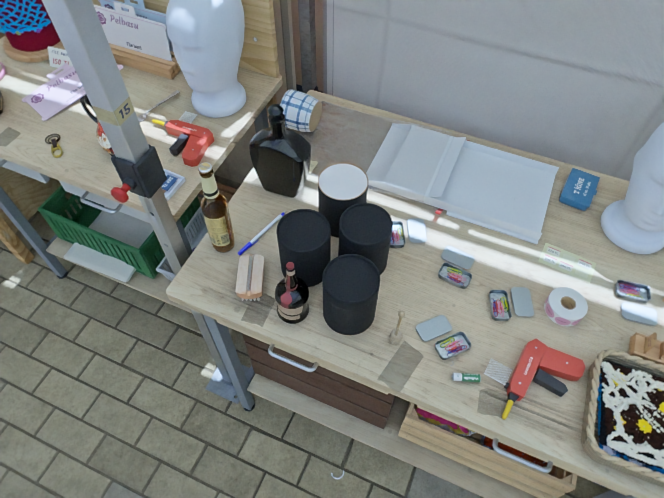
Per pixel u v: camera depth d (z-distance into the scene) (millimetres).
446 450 1322
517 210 1125
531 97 1201
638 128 1155
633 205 996
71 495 1491
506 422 872
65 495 1491
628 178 1263
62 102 1280
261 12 1210
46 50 1390
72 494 1493
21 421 1612
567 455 842
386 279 1034
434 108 1339
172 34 1089
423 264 1054
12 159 1196
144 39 1332
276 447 1567
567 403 890
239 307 997
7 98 1305
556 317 966
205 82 1172
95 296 1869
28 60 1383
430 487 1504
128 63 1370
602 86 1114
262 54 1307
